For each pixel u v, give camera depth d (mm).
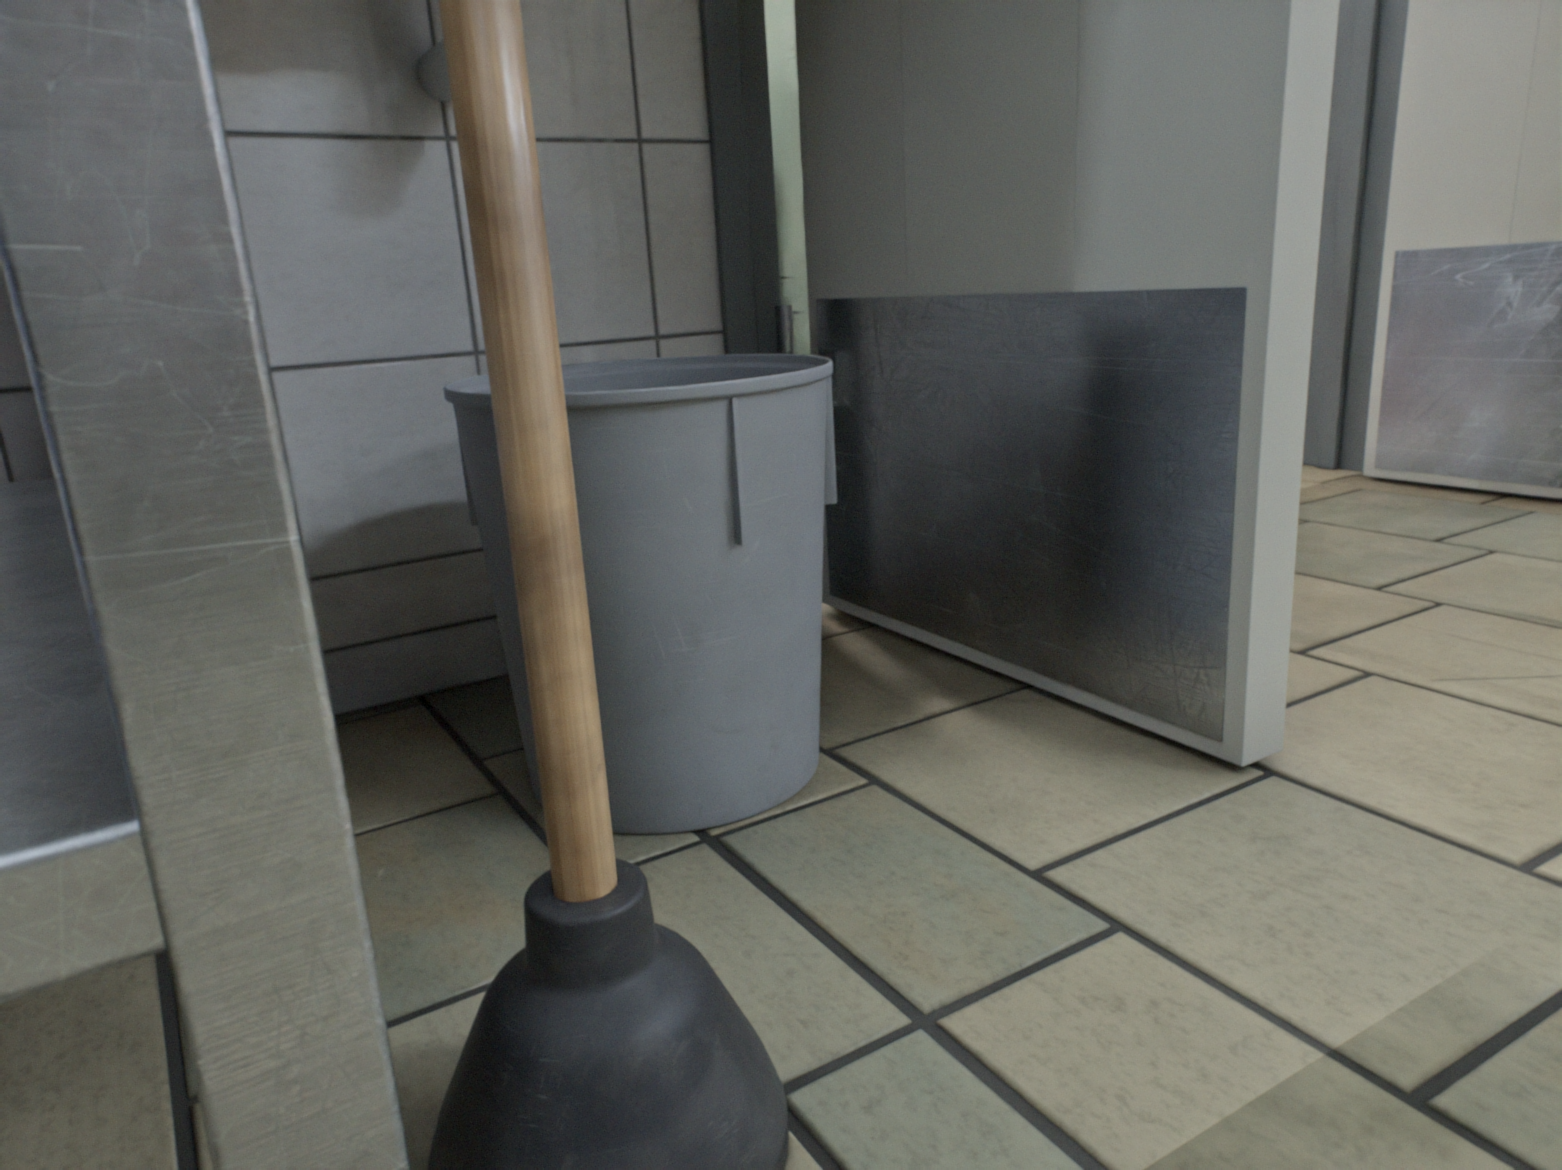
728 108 957
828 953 546
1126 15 669
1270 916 556
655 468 598
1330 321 1571
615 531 608
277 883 245
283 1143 258
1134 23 666
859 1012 502
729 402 600
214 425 221
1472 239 1357
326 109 808
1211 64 628
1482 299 1358
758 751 676
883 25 857
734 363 795
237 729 234
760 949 553
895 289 904
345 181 823
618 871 408
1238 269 636
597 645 634
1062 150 729
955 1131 431
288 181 804
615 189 930
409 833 694
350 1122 265
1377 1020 480
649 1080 376
